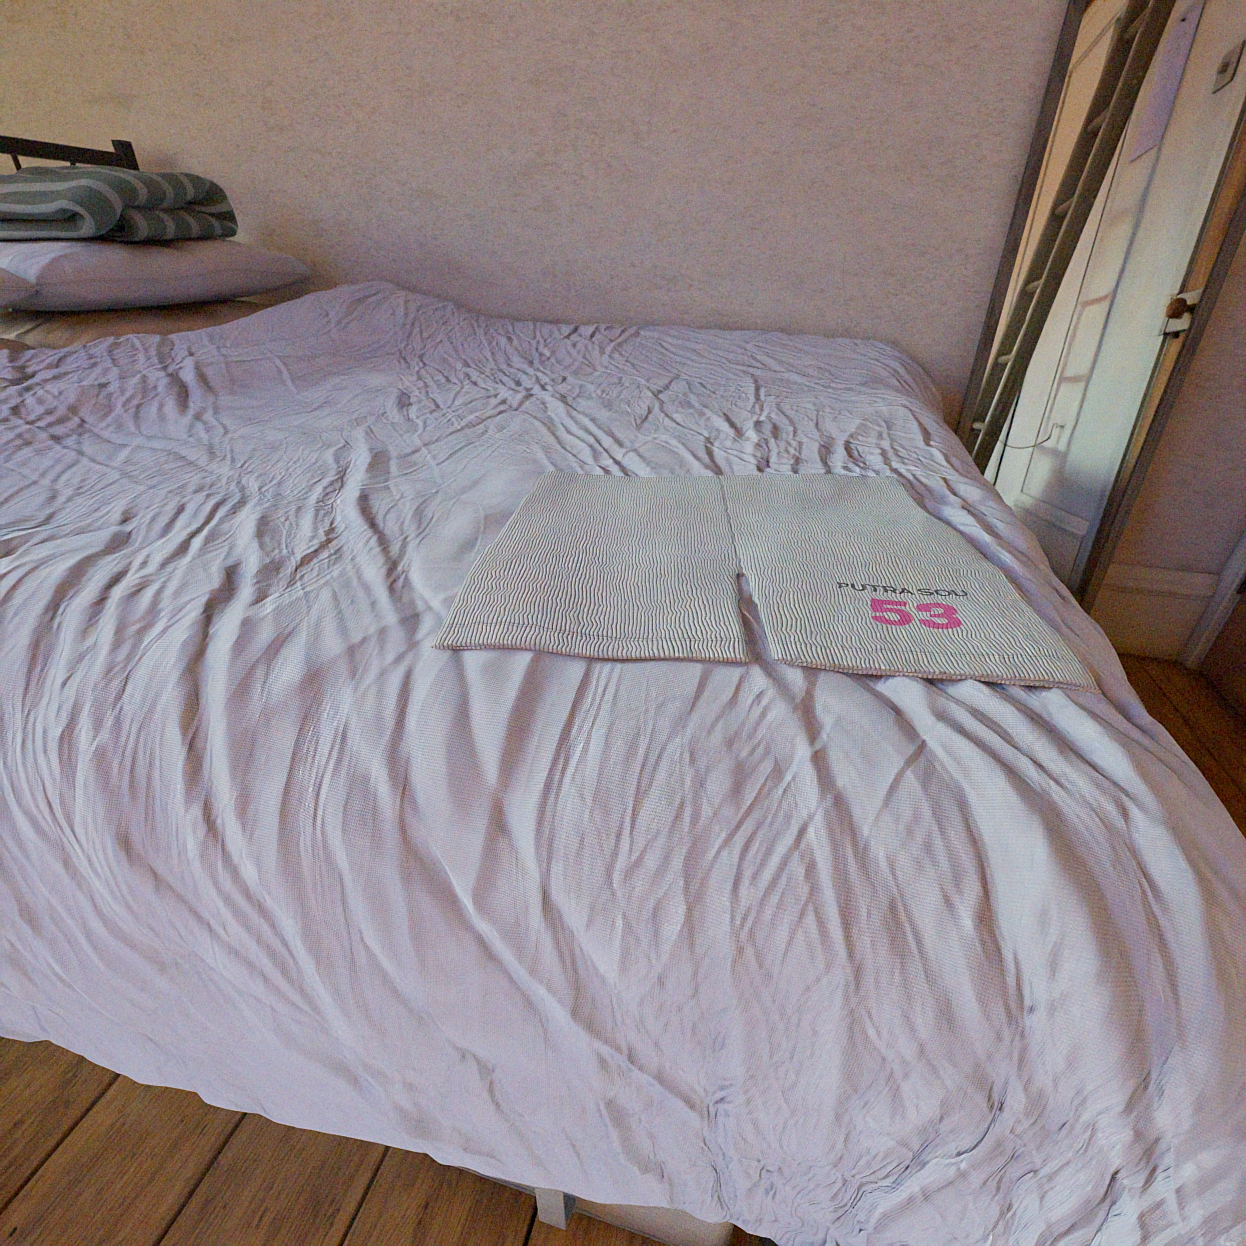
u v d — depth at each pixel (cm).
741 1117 31.7
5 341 103.8
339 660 34.4
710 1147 35.7
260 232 161.8
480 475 61.9
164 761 33.3
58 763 34.2
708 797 27.9
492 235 147.2
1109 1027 23.0
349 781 30.9
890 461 70.2
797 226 130.4
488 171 140.9
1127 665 147.8
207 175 158.4
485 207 144.6
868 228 127.3
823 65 117.2
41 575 41.7
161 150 158.4
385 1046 35.3
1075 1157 25.5
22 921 38.5
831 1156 30.6
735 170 128.6
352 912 31.4
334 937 32.3
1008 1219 27.8
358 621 36.9
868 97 117.7
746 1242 60.2
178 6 141.6
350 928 31.8
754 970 26.6
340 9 133.5
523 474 61.1
